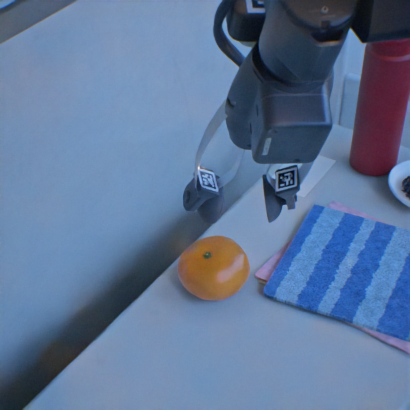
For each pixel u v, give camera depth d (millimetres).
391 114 1003
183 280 879
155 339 851
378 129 1015
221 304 888
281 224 988
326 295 888
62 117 846
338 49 481
